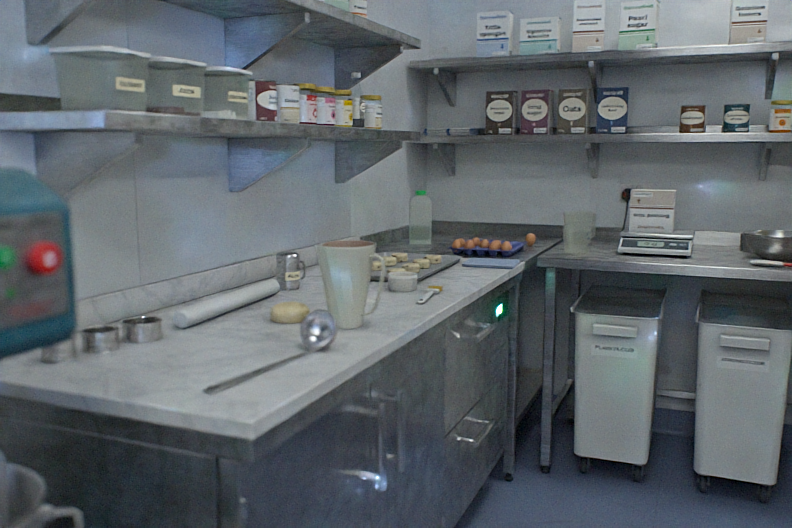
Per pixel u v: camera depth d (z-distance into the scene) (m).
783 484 2.947
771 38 3.097
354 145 2.794
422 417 1.916
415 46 2.723
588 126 3.291
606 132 3.223
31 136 1.563
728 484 2.946
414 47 2.733
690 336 3.383
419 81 3.597
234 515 1.168
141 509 1.241
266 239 2.424
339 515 1.493
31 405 1.309
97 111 1.353
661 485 2.937
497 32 3.345
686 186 3.303
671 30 3.240
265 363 1.433
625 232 3.013
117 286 1.818
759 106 3.148
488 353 2.484
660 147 3.322
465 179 3.694
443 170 3.732
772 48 2.839
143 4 1.843
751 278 2.612
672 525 2.622
